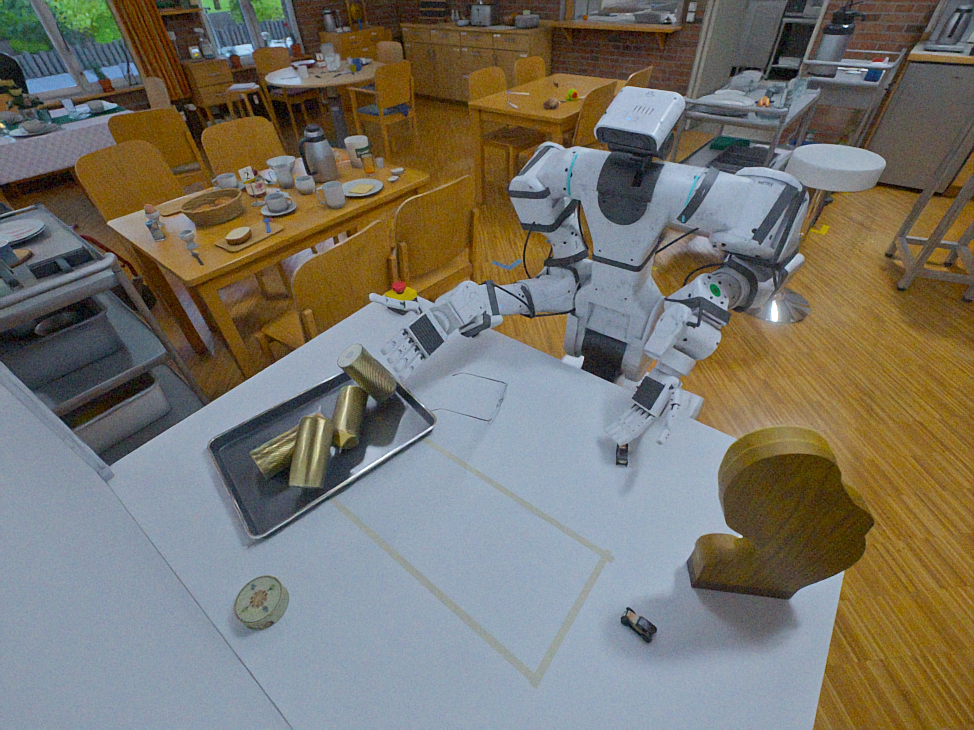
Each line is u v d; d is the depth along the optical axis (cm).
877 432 187.8
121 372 148.6
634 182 95.1
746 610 71.6
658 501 86.1
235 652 69.9
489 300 105.9
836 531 58.0
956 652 129.7
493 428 100.8
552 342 238.6
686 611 71.8
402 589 75.9
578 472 91.5
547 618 71.8
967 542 152.8
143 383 187.8
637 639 69.1
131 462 97.6
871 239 306.1
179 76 472.5
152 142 294.1
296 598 75.5
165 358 153.8
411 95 422.6
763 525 59.4
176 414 174.8
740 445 53.9
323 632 71.5
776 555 63.9
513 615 72.3
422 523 84.6
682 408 151.8
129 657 32.3
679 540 80.3
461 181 177.5
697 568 72.2
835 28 268.2
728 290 93.7
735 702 63.0
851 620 136.8
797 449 49.5
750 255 86.2
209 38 494.1
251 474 94.1
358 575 77.9
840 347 227.3
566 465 92.9
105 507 70.8
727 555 67.2
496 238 327.5
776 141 218.0
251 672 67.8
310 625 72.3
